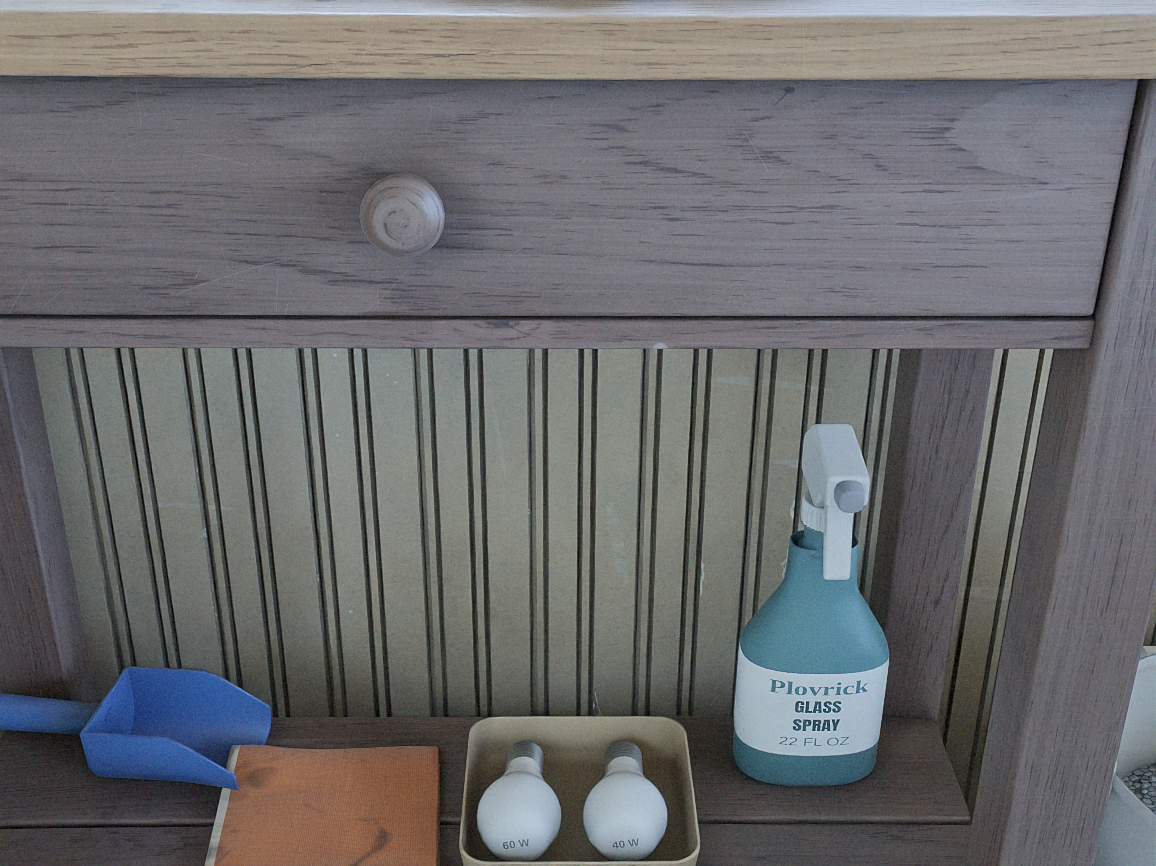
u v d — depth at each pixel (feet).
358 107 1.819
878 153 1.854
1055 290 1.945
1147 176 1.859
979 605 3.606
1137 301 1.940
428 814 3.036
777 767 3.114
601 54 1.681
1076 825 2.373
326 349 3.263
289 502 3.449
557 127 1.833
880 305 1.952
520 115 1.826
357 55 1.679
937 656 3.299
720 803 3.096
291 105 1.817
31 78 1.799
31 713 3.164
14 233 1.893
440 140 1.840
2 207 1.877
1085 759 2.308
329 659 3.674
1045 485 2.180
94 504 3.450
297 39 1.670
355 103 1.817
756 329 1.974
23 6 1.675
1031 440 3.389
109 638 3.629
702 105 1.822
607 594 3.581
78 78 1.800
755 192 1.876
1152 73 1.699
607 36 1.671
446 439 3.373
